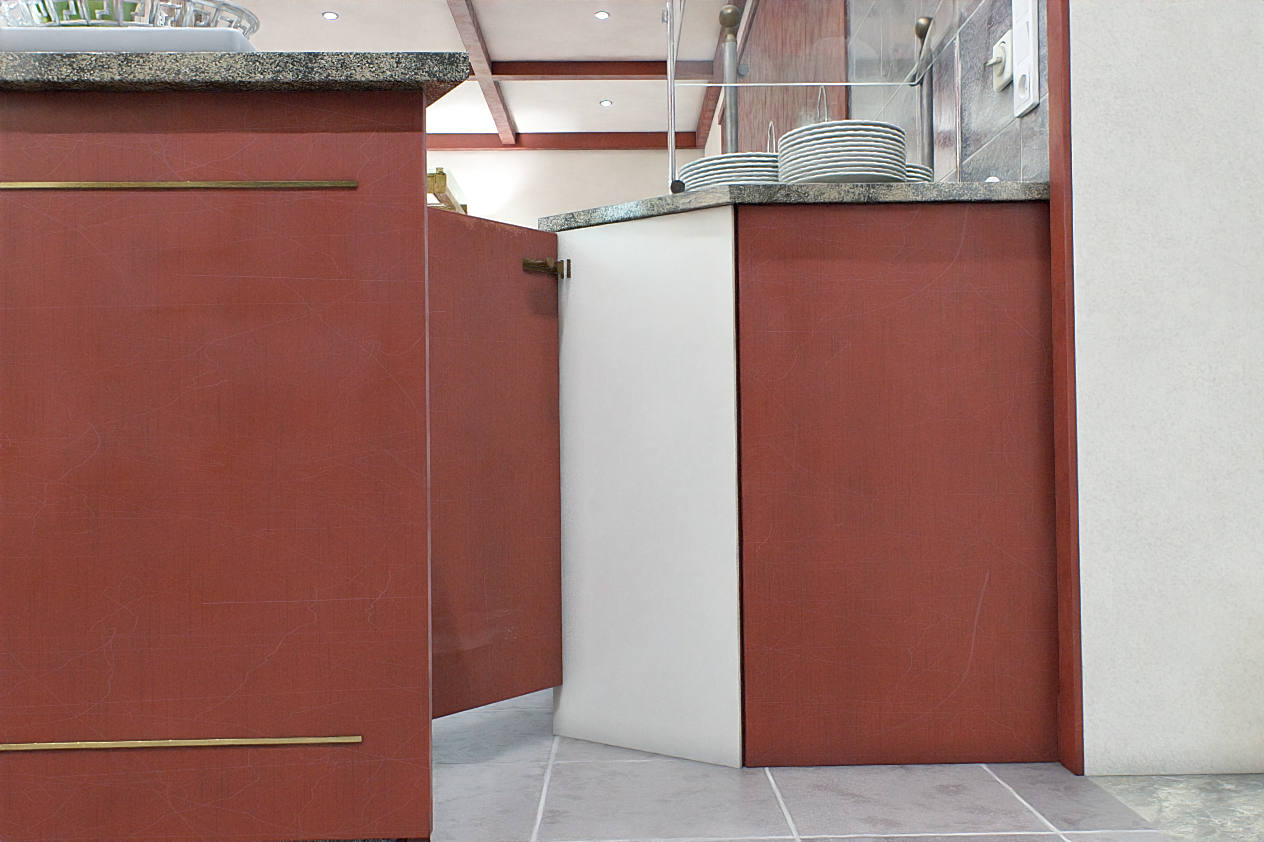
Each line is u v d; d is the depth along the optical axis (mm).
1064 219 1578
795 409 1630
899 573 1629
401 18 5904
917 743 1625
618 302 1748
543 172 8141
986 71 1939
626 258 1739
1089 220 1577
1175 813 1405
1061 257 1587
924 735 1626
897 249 1638
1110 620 1567
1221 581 1572
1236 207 1583
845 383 1633
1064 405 1582
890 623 1627
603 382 1764
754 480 1627
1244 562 1573
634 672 1724
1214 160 1583
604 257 1765
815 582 1626
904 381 1635
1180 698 1568
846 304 1635
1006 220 1643
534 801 1479
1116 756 1564
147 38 1068
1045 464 1637
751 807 1444
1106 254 1577
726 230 1634
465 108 7485
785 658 1623
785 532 1627
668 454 1690
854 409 1632
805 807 1441
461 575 1627
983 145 1958
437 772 1616
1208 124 1584
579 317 1793
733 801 1468
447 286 1617
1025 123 1757
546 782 1561
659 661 1697
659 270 1703
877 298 1636
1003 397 1638
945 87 2180
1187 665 1569
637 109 7554
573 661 1795
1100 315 1575
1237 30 1587
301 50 6363
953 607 1630
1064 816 1397
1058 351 1602
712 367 1646
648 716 1708
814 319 1633
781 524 1627
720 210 1640
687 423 1671
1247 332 1580
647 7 5794
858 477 1630
